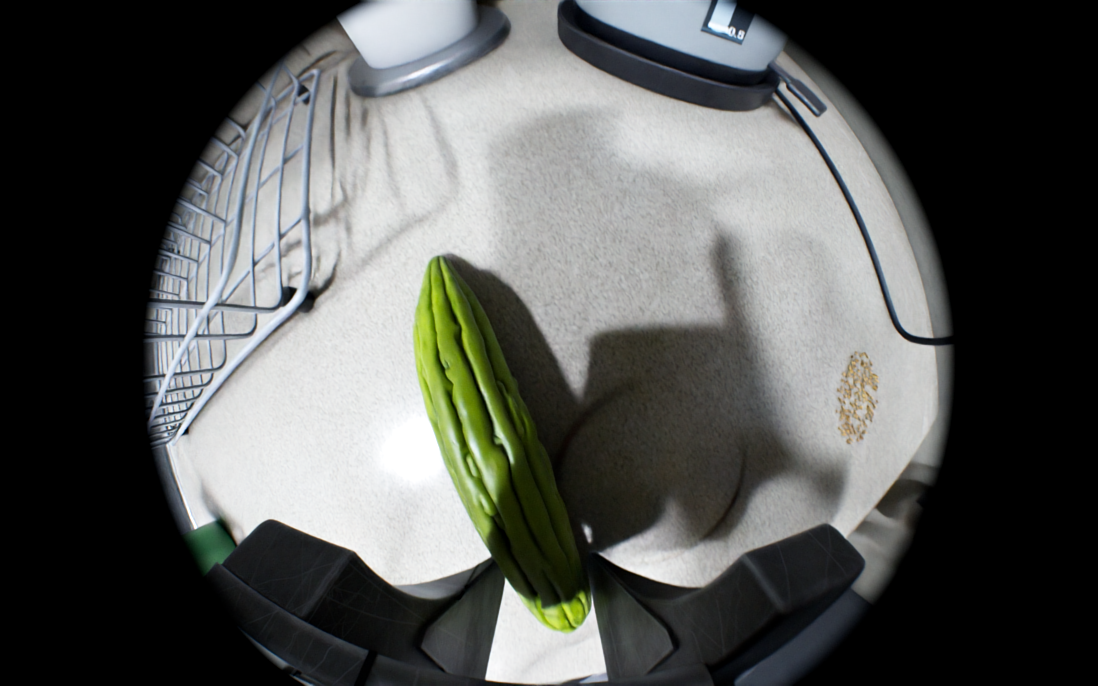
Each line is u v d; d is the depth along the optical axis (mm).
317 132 126
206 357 131
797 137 113
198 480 134
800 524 115
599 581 88
